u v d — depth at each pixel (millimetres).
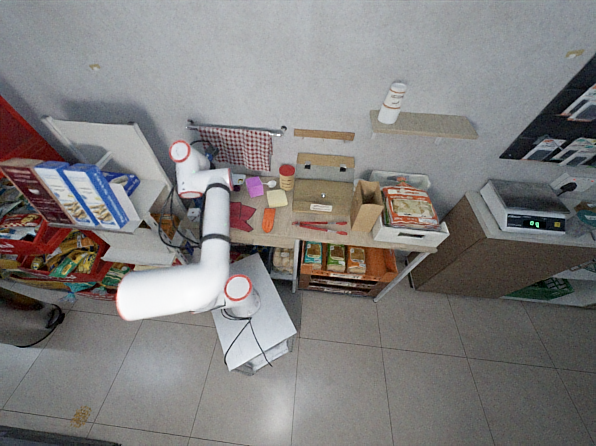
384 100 937
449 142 1057
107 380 1440
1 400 1371
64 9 804
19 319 1407
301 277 1526
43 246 1053
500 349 1584
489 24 719
